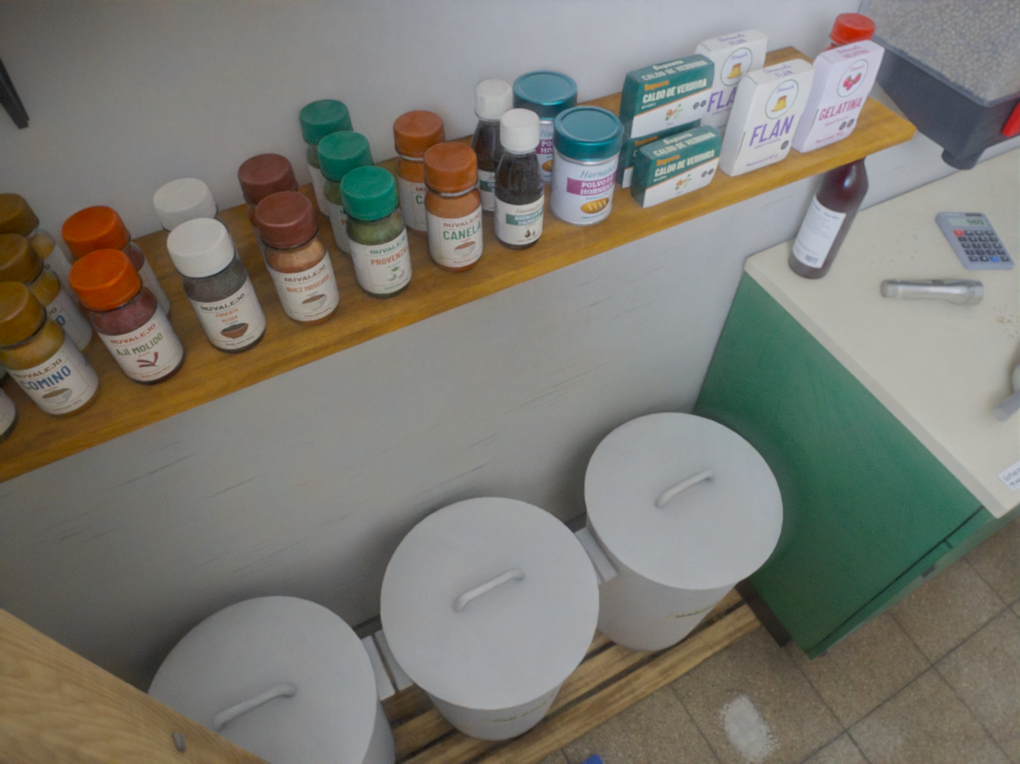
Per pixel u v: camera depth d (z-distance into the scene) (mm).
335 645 1108
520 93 640
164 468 906
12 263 475
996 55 760
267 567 1216
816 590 1433
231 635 1113
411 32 642
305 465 1054
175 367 545
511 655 1100
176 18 535
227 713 1002
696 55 643
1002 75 768
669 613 1336
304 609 1144
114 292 468
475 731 1381
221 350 562
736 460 1326
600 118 617
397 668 1157
